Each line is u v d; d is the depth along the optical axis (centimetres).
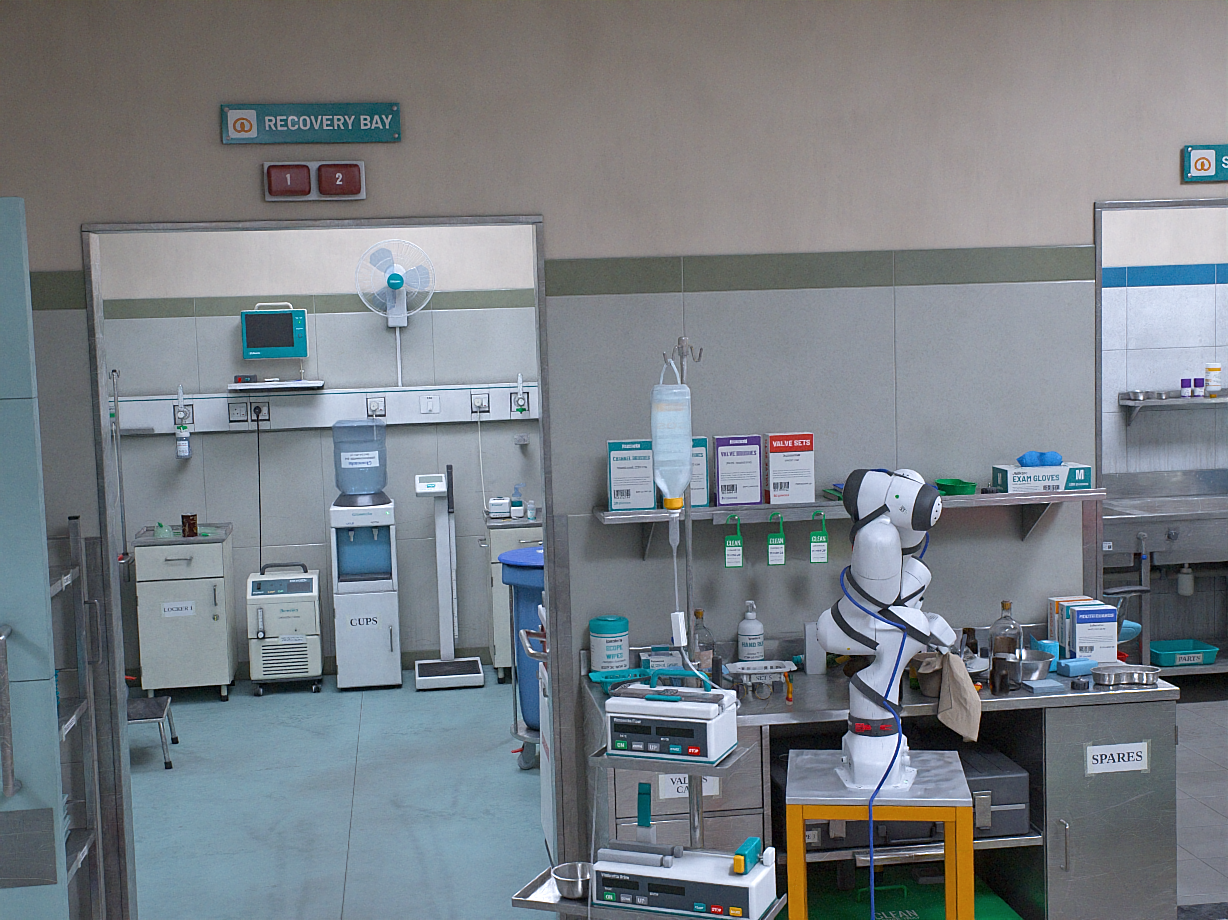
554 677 438.7
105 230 412.3
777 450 425.4
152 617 771.7
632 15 427.2
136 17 409.9
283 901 509.8
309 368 820.5
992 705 399.1
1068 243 449.5
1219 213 766.1
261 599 786.6
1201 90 451.0
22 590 302.2
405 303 820.2
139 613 770.6
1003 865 435.9
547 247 429.3
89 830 416.5
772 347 439.7
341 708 761.6
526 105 425.3
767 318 438.8
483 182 425.5
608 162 429.7
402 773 648.8
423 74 420.9
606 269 431.5
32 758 305.2
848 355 442.8
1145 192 451.3
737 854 260.6
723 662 443.8
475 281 829.0
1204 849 532.7
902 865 455.8
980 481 451.3
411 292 824.3
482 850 551.9
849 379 443.5
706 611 443.5
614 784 391.7
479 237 827.3
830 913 419.1
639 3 427.2
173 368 811.1
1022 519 453.5
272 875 534.1
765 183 436.1
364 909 500.4
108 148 411.6
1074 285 450.2
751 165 435.1
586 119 427.9
